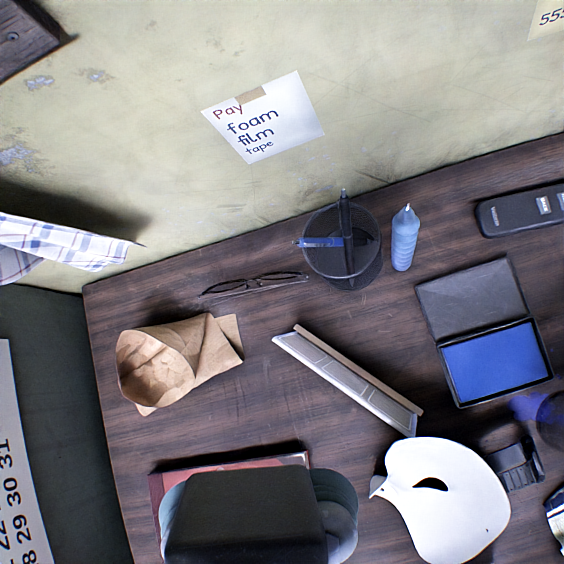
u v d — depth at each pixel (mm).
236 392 569
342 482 180
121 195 427
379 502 509
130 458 591
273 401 556
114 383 612
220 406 571
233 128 361
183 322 568
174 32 253
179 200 467
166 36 254
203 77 298
